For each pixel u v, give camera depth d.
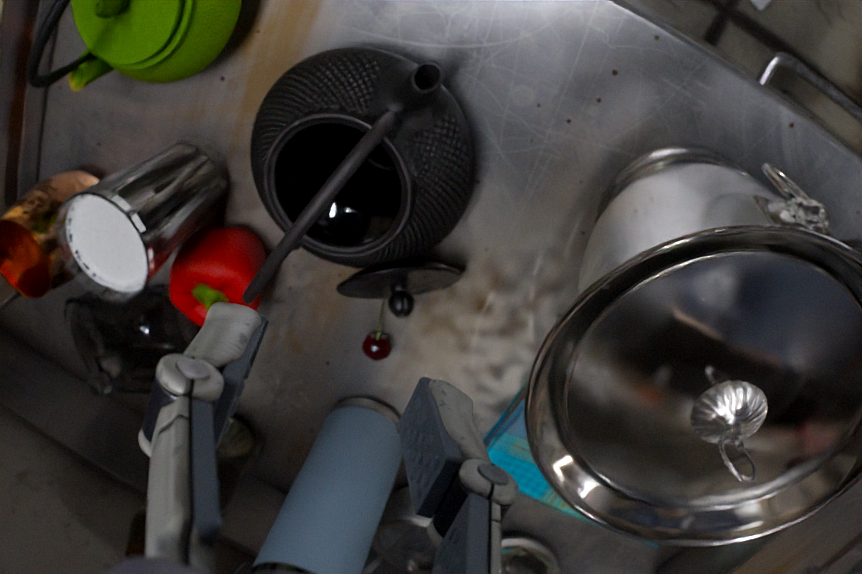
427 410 0.139
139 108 0.496
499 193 0.474
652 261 0.268
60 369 0.694
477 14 0.409
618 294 0.283
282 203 0.428
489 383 0.566
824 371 0.267
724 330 0.268
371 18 0.425
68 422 0.647
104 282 0.429
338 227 0.501
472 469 0.116
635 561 0.658
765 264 0.254
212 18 0.390
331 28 0.434
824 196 0.416
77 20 0.381
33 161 0.535
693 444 0.301
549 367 0.300
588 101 0.425
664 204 0.323
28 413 0.628
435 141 0.402
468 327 0.540
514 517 0.653
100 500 0.614
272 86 0.428
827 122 1.108
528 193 0.469
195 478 0.080
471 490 0.113
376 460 0.543
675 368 0.282
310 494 0.495
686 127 0.418
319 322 0.571
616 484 0.336
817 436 0.288
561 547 0.666
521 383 0.559
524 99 0.434
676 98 0.409
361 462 0.532
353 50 0.404
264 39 0.447
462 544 0.096
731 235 0.249
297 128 0.394
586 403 0.309
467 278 0.517
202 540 0.074
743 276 0.258
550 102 0.431
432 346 0.558
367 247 0.428
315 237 0.437
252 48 0.452
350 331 0.568
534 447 0.315
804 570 0.502
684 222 0.295
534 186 0.465
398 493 0.633
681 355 0.279
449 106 0.409
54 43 0.478
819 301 0.254
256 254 0.506
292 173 0.487
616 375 0.295
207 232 0.504
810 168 0.408
